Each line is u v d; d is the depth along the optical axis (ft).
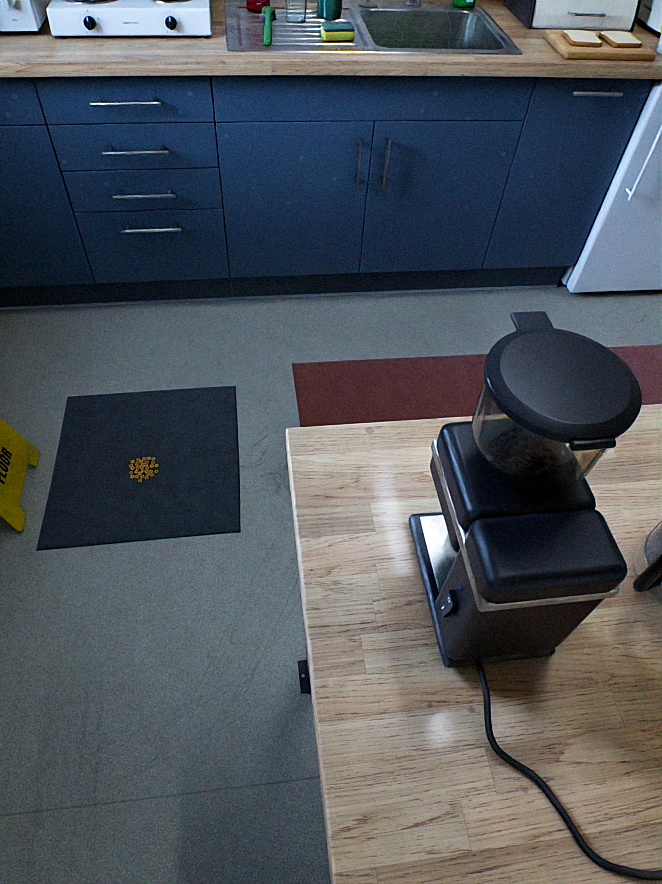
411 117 6.122
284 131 6.079
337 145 6.259
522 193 6.963
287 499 5.971
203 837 4.158
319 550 2.327
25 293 7.440
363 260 7.432
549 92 6.083
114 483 5.974
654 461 2.685
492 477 1.751
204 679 4.839
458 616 1.825
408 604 2.203
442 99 6.016
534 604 1.644
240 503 5.916
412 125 6.188
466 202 6.969
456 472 1.778
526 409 1.413
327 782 1.824
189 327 7.523
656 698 2.025
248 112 5.890
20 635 4.990
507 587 1.549
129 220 6.630
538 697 2.012
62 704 4.665
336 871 1.682
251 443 6.398
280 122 6.005
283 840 4.169
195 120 5.887
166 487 5.974
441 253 7.490
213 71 5.446
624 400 1.442
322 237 7.105
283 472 6.177
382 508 2.462
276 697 4.778
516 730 1.942
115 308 7.692
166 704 4.704
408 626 2.150
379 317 7.814
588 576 1.573
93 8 5.430
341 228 7.041
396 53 5.687
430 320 7.824
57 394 6.714
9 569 5.359
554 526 1.654
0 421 5.653
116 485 5.961
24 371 6.916
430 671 2.052
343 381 7.019
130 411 6.581
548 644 1.958
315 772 4.450
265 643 5.049
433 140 6.340
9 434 5.744
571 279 8.049
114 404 6.635
